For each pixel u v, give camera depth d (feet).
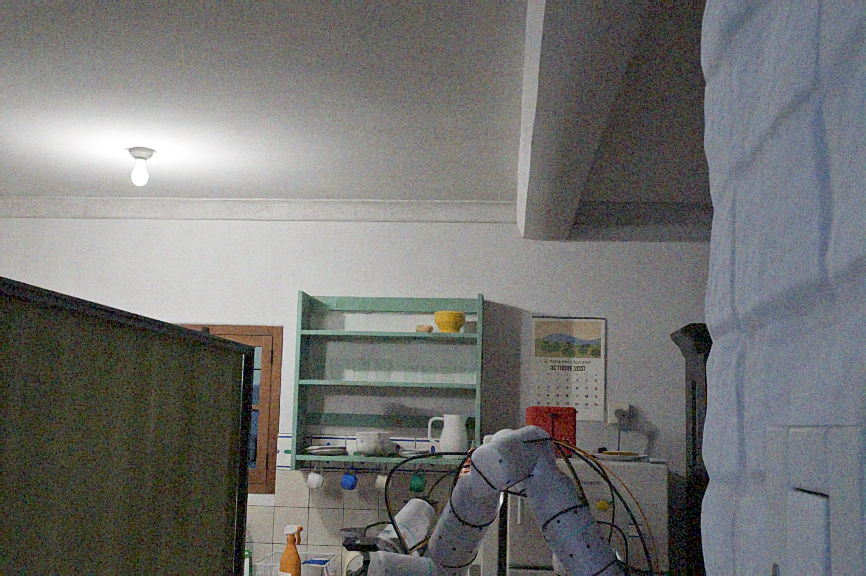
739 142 1.550
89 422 7.685
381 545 8.628
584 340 14.121
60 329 7.130
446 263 14.436
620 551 11.647
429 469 14.041
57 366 7.090
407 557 7.402
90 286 14.810
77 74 9.420
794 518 0.903
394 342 14.343
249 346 11.462
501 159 12.032
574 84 7.744
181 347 9.687
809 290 1.201
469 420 14.041
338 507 14.075
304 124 10.806
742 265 1.502
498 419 14.093
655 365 14.021
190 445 9.874
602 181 12.999
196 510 10.107
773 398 1.351
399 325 14.369
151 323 8.538
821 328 1.183
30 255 14.943
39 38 8.512
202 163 12.644
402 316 14.383
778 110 1.309
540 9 6.516
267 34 8.277
